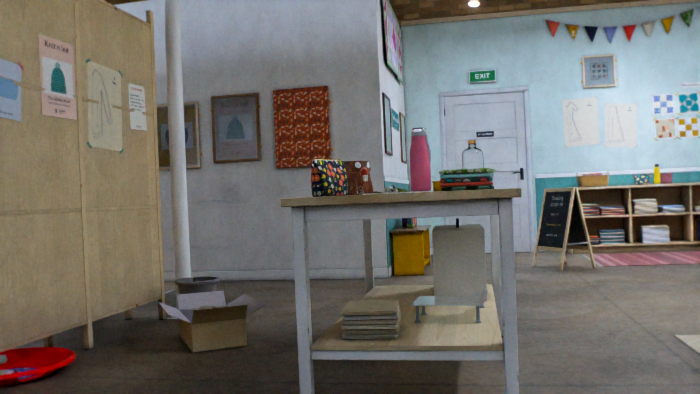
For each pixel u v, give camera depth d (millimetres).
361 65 6184
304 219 2200
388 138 6527
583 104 7886
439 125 8249
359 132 6198
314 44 6275
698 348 2944
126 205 3991
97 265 3652
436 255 2971
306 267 2199
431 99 8265
